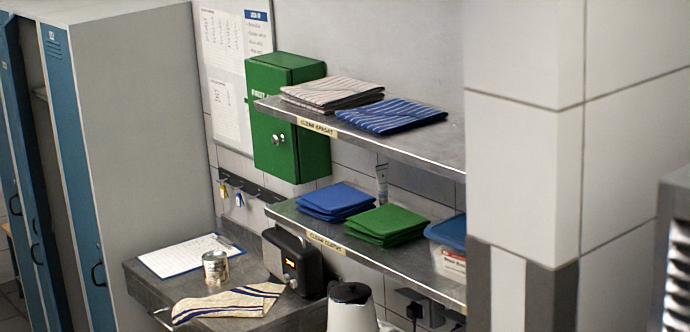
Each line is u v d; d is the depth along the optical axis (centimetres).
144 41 304.7
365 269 270.8
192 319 275.1
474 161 117.1
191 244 321.1
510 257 116.4
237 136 307.3
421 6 221.6
